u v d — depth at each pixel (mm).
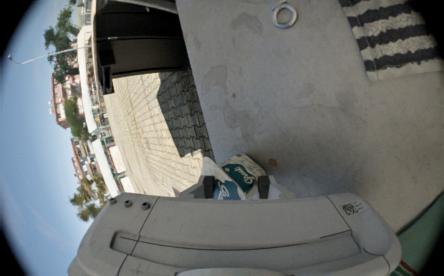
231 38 146
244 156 175
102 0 666
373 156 85
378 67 64
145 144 3867
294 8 89
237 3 124
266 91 140
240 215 90
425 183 53
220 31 153
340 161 107
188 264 62
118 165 8993
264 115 150
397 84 60
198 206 99
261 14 113
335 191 116
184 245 73
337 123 102
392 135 71
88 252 55
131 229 77
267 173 170
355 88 84
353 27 66
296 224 79
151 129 3066
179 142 2210
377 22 52
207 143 1687
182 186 2699
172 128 2253
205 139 1691
